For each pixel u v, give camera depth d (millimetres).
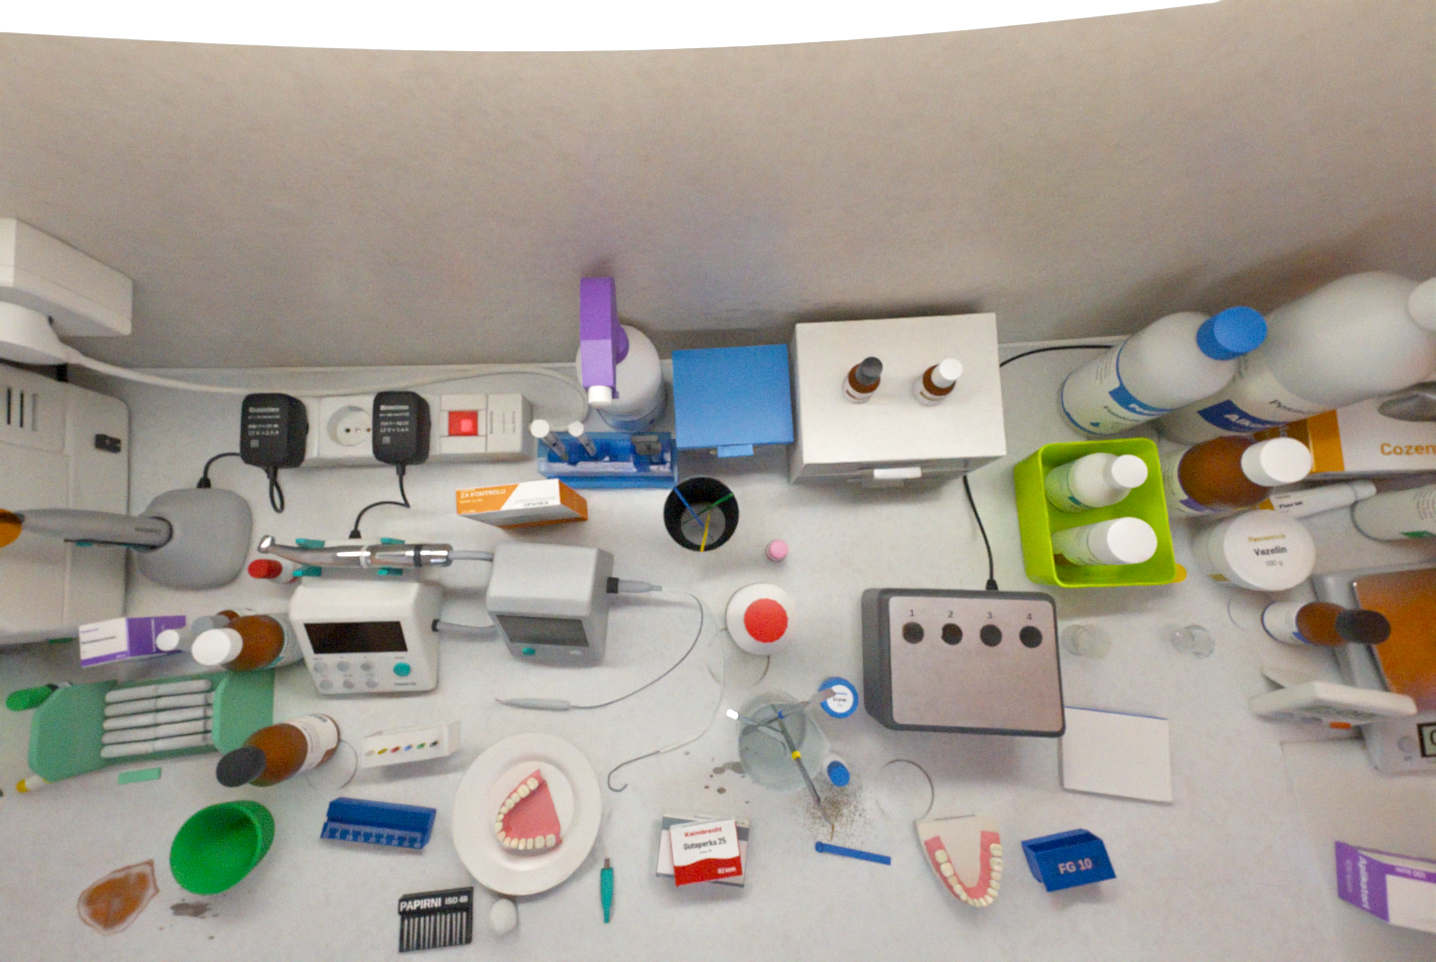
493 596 603
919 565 719
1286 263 607
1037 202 484
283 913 679
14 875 686
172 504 689
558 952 672
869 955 671
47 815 692
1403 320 522
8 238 477
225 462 736
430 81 356
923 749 694
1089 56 361
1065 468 685
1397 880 637
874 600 641
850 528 724
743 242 511
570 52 339
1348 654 687
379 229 485
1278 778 692
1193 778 691
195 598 718
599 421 741
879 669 623
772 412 641
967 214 491
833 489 730
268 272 545
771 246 518
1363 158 469
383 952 674
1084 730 688
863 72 358
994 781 691
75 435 672
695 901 677
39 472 637
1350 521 724
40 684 708
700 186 442
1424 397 676
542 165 418
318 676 678
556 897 678
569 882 680
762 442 637
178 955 676
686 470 733
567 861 669
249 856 674
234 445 738
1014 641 615
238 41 256
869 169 434
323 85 360
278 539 725
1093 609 712
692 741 696
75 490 666
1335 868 681
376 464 734
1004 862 681
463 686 704
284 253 517
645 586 677
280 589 718
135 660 683
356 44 254
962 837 668
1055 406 741
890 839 684
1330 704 633
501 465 735
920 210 482
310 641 656
